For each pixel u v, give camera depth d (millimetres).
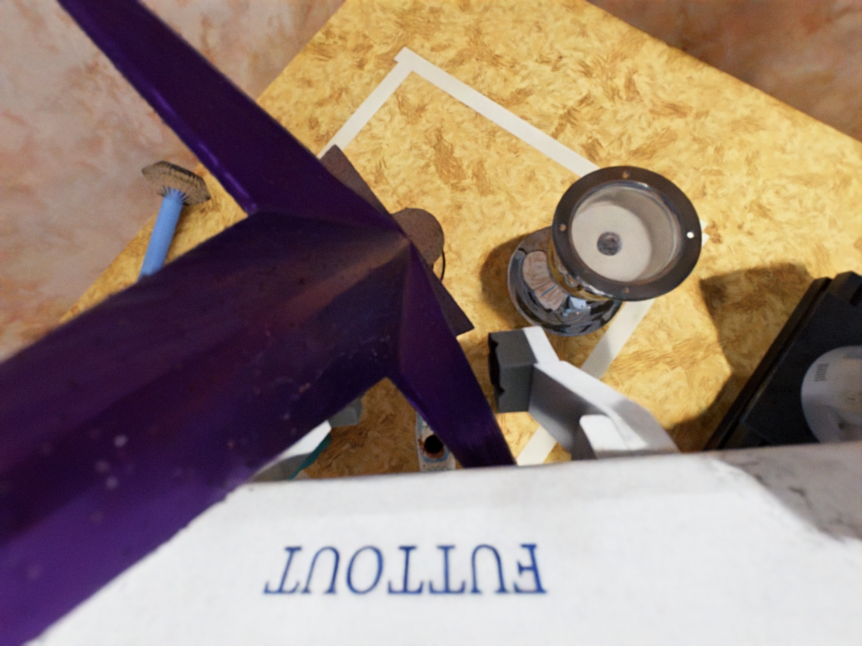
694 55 458
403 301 77
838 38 362
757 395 341
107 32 52
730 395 384
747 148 431
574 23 483
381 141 475
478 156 459
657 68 461
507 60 481
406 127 476
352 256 60
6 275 388
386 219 84
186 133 57
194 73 60
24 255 390
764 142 431
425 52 495
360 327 55
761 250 409
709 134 439
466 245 439
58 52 316
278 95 502
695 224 270
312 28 506
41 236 392
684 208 273
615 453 54
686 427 382
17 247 380
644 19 461
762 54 413
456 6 504
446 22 501
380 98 487
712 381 388
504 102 470
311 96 497
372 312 60
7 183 342
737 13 397
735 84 448
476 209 447
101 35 52
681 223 271
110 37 52
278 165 67
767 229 412
